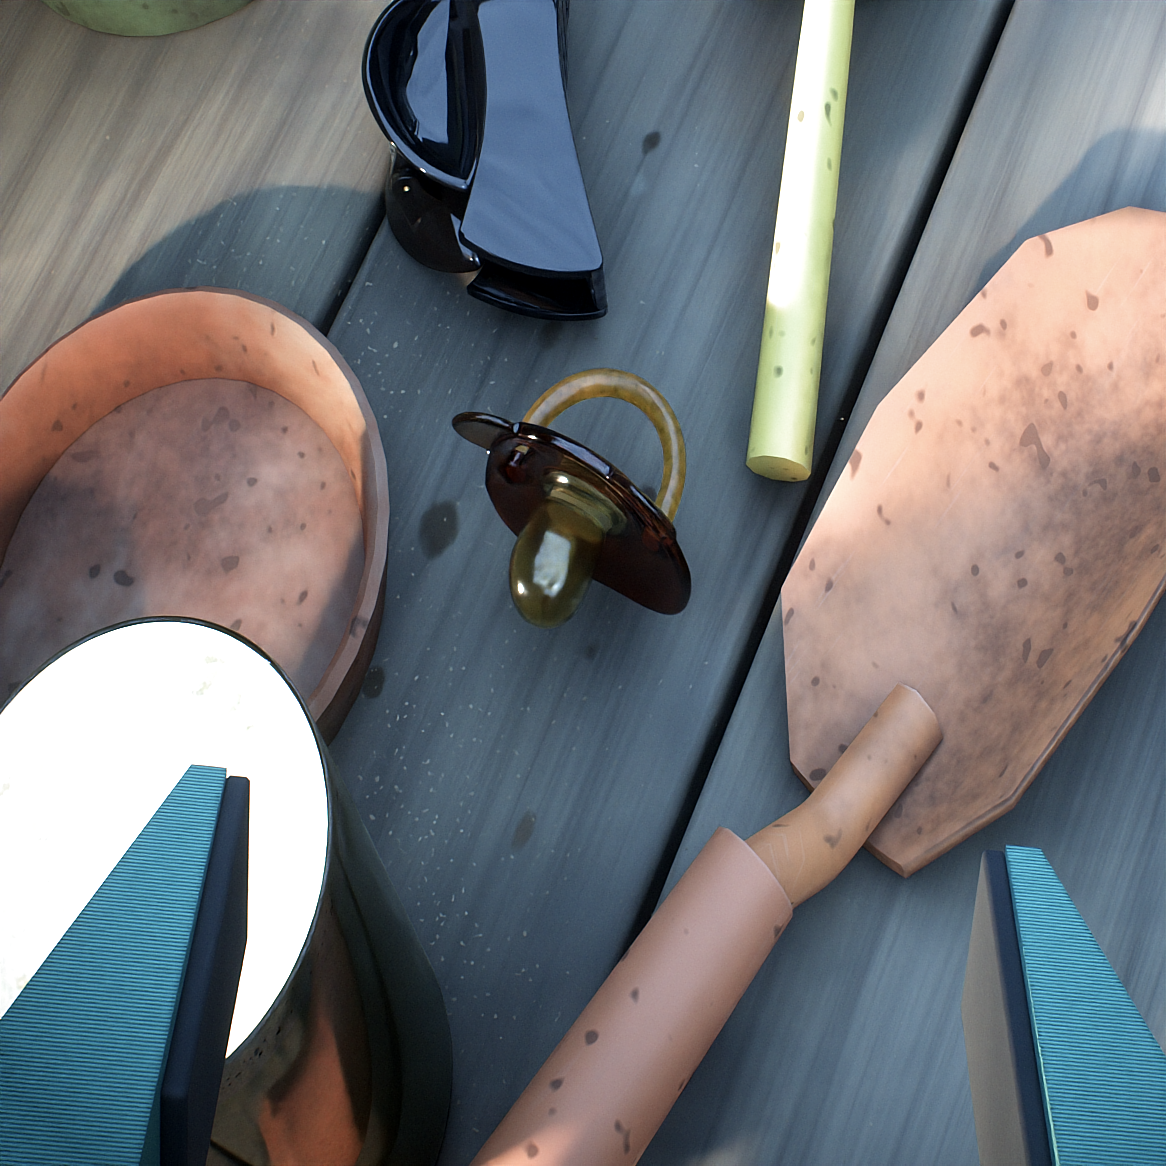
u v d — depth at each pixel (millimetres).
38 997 191
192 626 504
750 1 684
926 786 575
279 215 677
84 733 498
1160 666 588
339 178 679
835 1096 557
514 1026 575
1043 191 645
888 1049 560
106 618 628
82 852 488
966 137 656
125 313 642
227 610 624
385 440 644
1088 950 209
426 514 632
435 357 652
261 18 705
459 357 651
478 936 585
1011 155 651
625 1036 528
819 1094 558
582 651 611
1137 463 600
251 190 681
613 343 646
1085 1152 191
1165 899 565
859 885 577
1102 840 573
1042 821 577
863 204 652
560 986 577
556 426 638
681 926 536
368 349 656
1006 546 598
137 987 193
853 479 592
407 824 599
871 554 593
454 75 651
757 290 646
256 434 643
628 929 582
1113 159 646
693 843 587
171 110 697
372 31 642
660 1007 530
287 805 486
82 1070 185
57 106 703
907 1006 563
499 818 597
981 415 604
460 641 617
